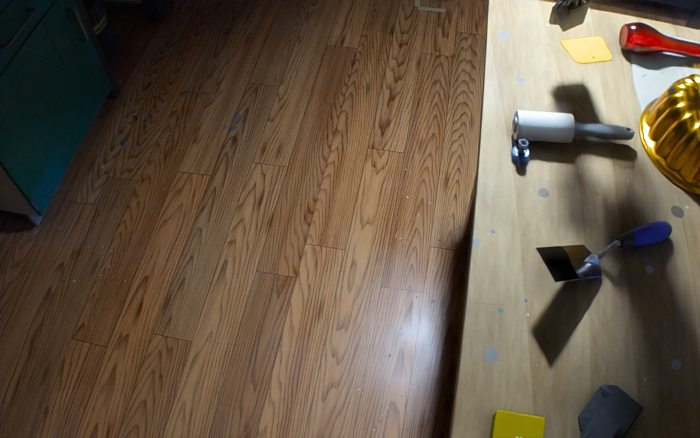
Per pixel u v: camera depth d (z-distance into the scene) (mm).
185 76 2382
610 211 952
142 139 2204
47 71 1827
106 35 2378
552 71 1133
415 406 1638
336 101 2273
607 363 812
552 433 763
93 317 1808
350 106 2256
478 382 807
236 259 1910
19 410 1640
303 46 2454
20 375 1702
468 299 876
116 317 1807
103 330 1784
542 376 807
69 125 2013
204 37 2514
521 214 953
